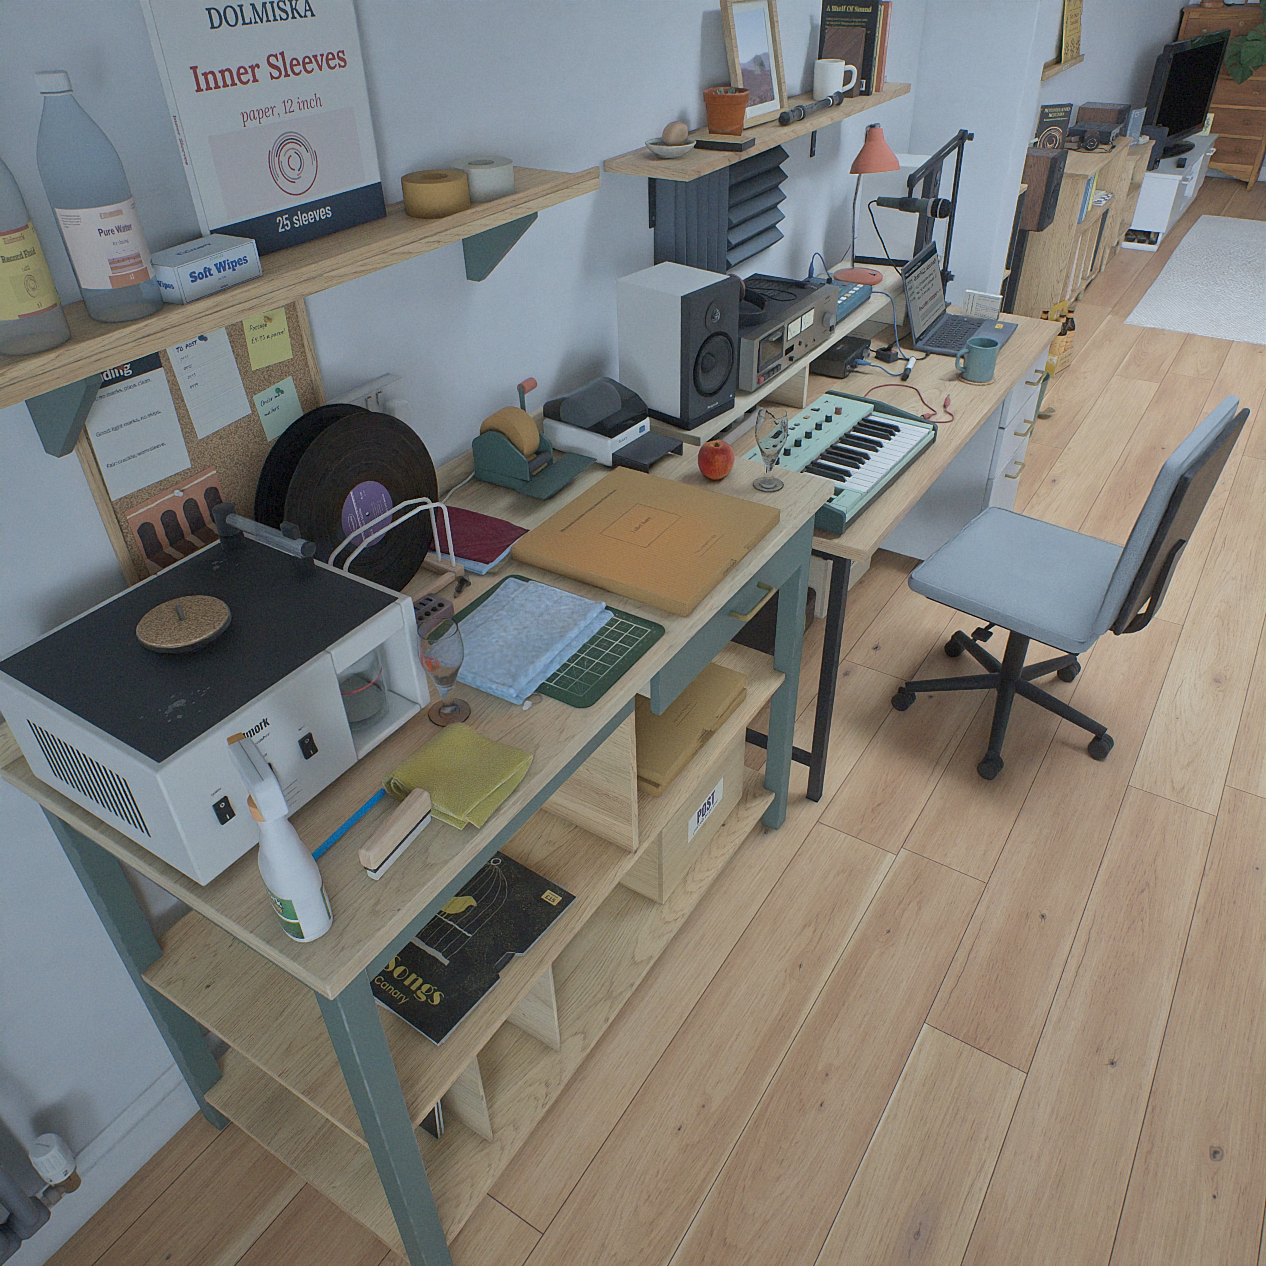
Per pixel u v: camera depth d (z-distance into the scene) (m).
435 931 1.565
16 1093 1.506
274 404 1.503
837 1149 1.754
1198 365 4.573
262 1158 1.764
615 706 1.368
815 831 2.350
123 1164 1.716
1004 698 2.552
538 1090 1.728
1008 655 2.557
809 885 2.222
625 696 1.385
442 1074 1.386
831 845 2.314
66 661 1.152
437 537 1.597
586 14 1.836
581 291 2.084
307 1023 1.454
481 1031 1.437
